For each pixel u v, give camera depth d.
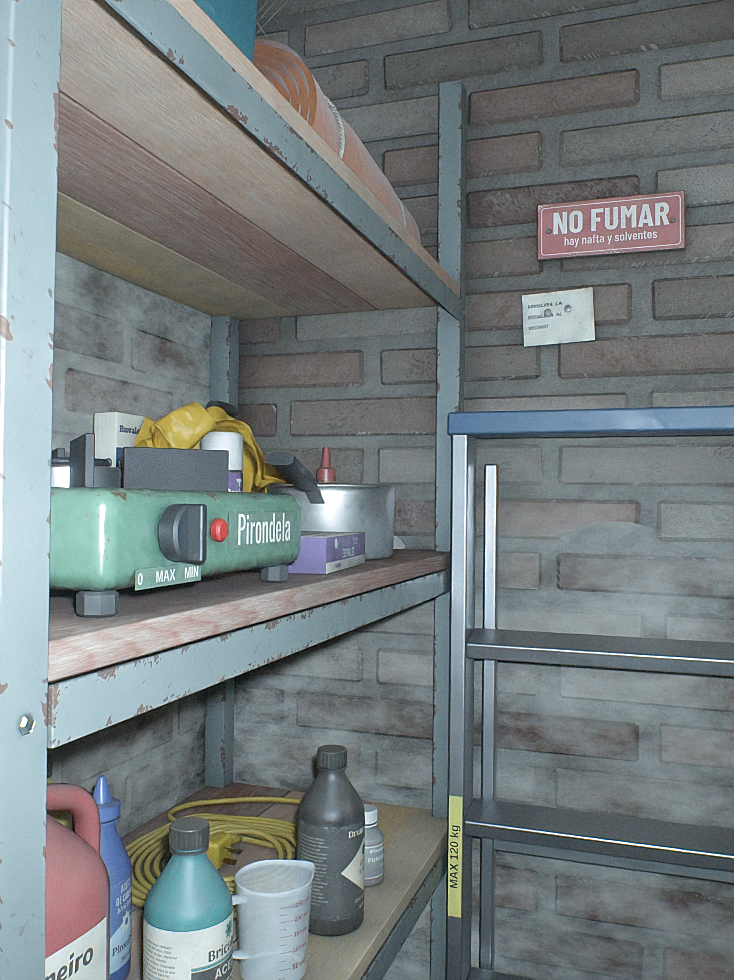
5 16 0.376
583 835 1.068
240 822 1.158
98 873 0.562
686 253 1.162
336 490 0.980
